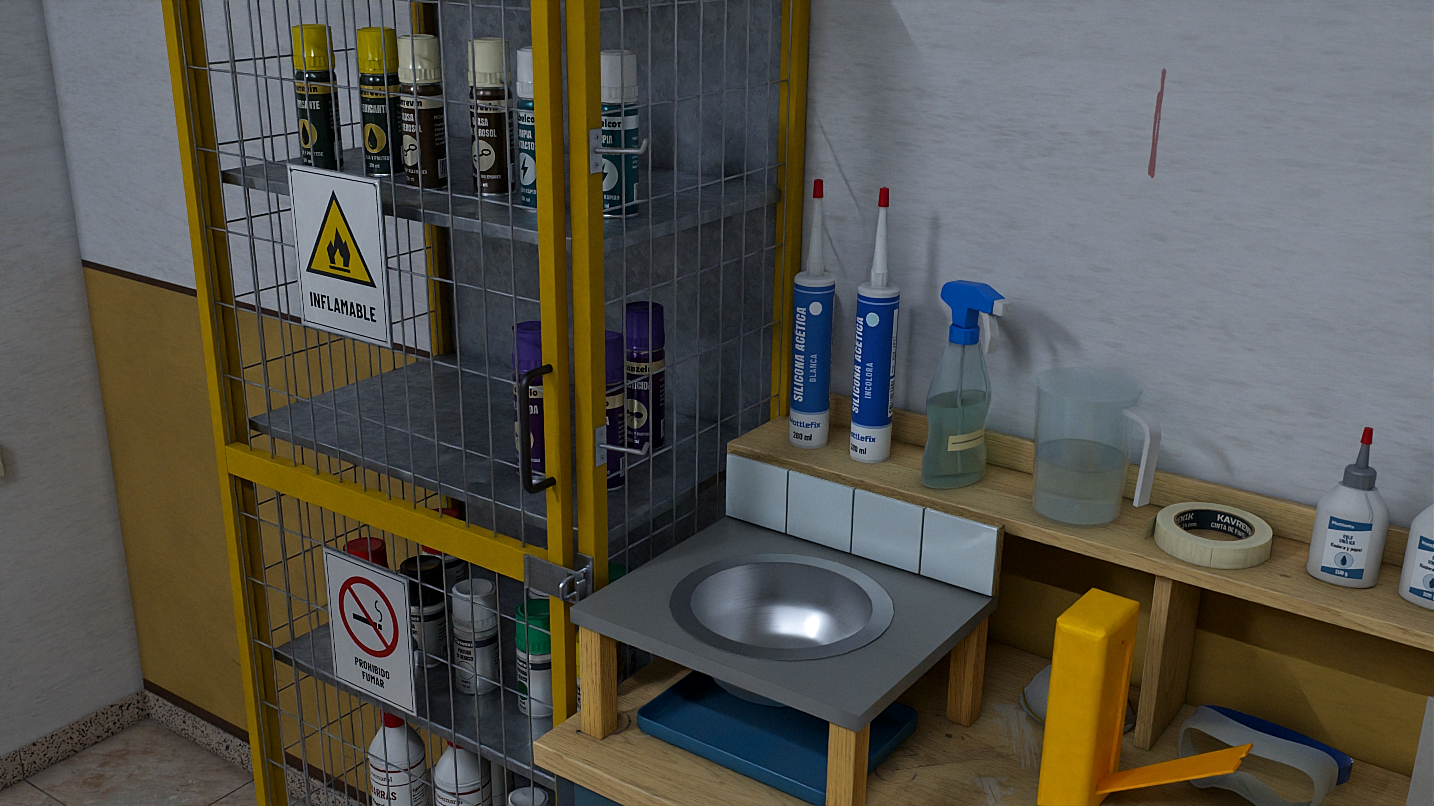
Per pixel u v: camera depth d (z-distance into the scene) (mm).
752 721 1606
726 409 1932
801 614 1642
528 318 2105
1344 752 1570
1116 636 1383
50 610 2907
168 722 3105
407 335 2293
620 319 1999
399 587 1770
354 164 1873
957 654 1585
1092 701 1387
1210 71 1451
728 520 1745
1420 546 1367
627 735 1582
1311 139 1413
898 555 1616
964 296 1576
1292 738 1575
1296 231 1446
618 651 1804
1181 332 1544
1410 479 1449
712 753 1526
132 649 3089
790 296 1800
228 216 2482
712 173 1835
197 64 1754
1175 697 1614
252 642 2009
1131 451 1617
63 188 2736
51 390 2804
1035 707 1625
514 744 1843
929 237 1691
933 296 1710
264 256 2454
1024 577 1745
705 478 1762
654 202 1674
